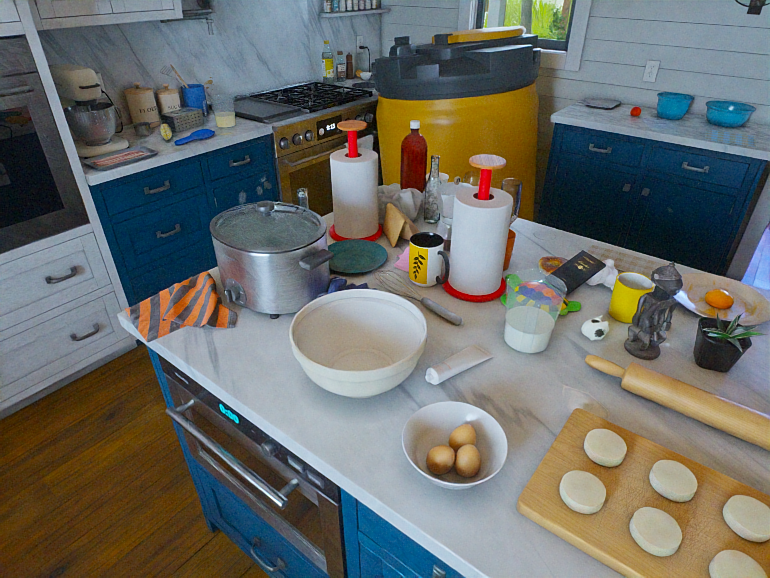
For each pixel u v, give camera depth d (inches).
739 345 37.45
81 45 91.39
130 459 76.31
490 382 39.05
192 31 106.96
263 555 56.47
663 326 40.58
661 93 109.72
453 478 31.42
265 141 103.55
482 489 31.02
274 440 38.75
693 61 108.02
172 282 97.73
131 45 98.25
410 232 57.44
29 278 76.79
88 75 80.45
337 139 118.68
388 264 54.48
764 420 32.87
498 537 28.38
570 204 118.30
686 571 25.83
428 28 143.12
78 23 79.60
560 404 37.08
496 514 29.58
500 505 30.08
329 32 137.09
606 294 49.58
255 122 104.29
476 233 44.85
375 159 54.79
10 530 66.33
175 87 108.30
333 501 37.14
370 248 56.60
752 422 33.00
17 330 77.64
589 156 110.40
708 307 47.36
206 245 100.76
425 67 97.62
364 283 48.94
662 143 100.26
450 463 30.60
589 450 31.73
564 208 119.67
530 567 26.93
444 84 98.34
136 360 95.64
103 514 68.51
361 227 57.78
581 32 118.50
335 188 56.02
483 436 33.10
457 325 45.25
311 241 43.47
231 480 50.60
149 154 84.33
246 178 102.96
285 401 37.30
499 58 96.44
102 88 96.57
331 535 40.07
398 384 35.65
